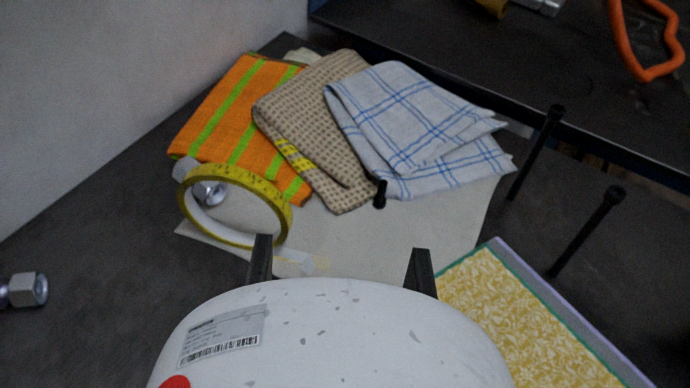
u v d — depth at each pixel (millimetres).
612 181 508
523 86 594
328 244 430
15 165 387
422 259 125
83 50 391
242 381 79
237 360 82
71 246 409
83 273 395
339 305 90
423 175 486
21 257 399
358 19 655
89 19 383
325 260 419
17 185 396
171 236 423
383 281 411
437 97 546
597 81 613
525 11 703
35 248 405
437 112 525
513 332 390
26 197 409
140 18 425
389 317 90
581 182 503
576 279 430
